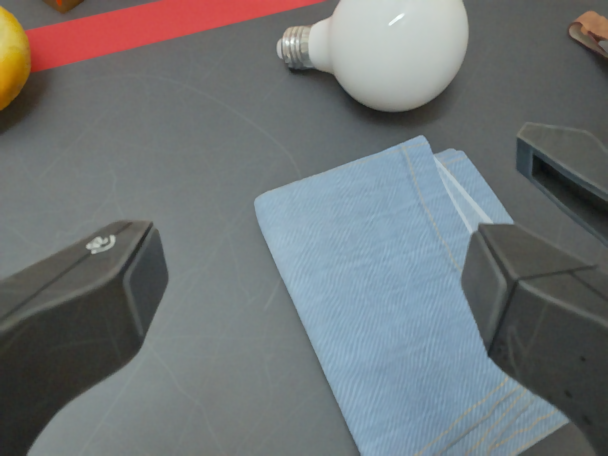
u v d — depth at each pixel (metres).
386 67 0.233
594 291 0.075
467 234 0.244
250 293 0.230
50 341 0.076
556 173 0.167
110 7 0.306
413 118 0.290
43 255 0.228
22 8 0.298
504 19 0.341
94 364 0.084
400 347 0.211
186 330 0.219
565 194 0.162
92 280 0.079
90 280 0.079
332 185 0.238
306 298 0.214
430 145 0.282
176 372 0.210
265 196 0.236
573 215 0.157
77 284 0.078
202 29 0.305
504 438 0.206
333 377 0.201
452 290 0.229
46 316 0.073
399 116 0.290
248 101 0.283
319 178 0.239
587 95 0.315
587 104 0.311
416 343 0.214
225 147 0.266
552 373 0.079
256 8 0.319
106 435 0.196
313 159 0.269
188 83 0.284
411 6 0.222
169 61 0.291
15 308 0.072
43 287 0.077
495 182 0.275
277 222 0.229
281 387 0.212
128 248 0.088
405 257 0.235
